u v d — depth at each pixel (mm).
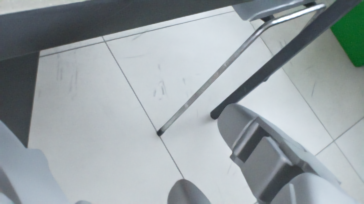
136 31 1111
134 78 1019
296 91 1318
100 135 886
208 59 1193
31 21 111
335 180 125
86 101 915
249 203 983
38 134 819
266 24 713
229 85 1177
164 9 155
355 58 1572
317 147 1218
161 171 911
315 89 1377
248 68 1262
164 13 158
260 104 1198
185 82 1097
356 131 1362
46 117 847
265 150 138
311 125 1261
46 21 116
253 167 140
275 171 127
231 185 986
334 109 1368
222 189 966
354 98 1465
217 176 980
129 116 949
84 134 868
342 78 1499
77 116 883
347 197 96
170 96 1044
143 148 921
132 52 1063
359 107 1449
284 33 1472
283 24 1503
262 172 132
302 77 1378
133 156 897
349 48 1588
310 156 143
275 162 127
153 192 874
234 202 963
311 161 133
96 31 139
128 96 979
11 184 71
